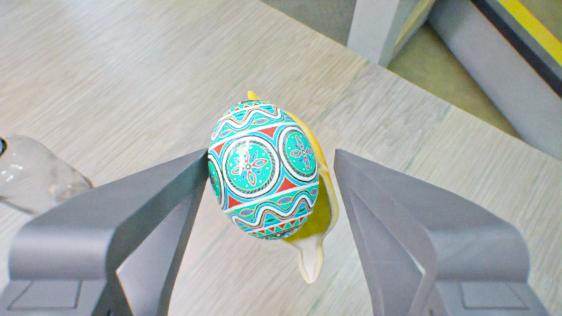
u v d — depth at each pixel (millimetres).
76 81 310
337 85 304
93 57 322
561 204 253
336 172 144
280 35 331
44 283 71
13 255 70
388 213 94
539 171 265
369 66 312
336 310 224
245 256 240
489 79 1042
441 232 74
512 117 1010
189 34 333
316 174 133
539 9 919
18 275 71
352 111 291
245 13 344
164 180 103
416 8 969
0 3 355
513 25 894
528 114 957
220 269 237
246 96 300
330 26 1508
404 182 103
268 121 127
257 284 232
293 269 236
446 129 282
